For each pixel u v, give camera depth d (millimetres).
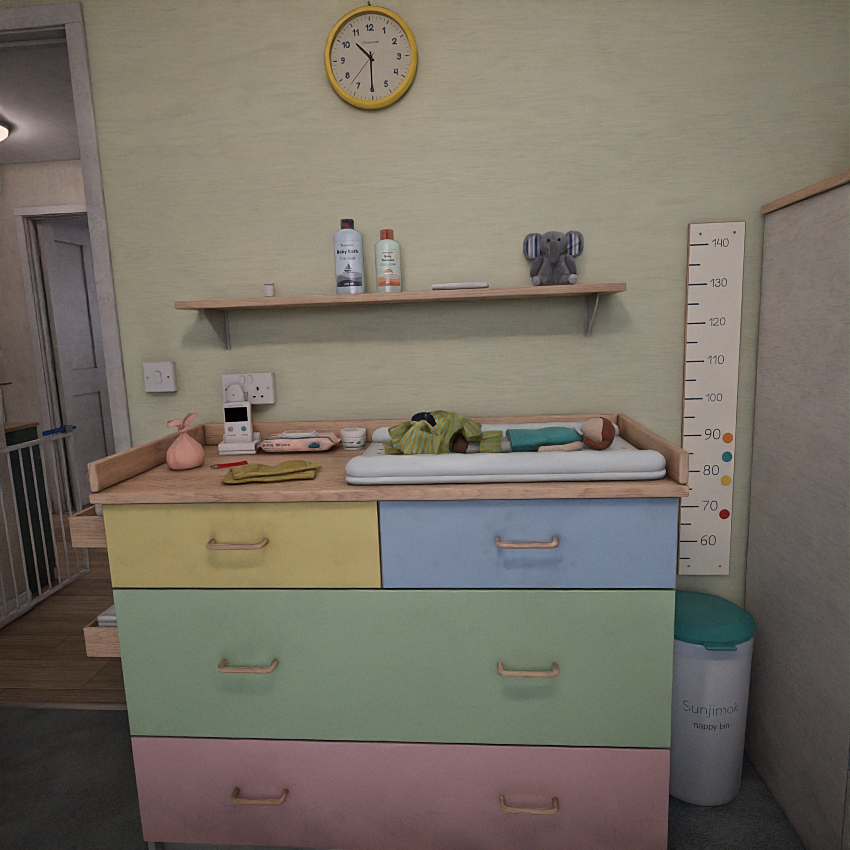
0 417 2690
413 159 1621
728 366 1626
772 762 1573
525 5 1538
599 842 1306
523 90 1571
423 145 1613
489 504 1205
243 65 1618
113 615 1412
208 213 1689
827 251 1279
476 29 1557
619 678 1242
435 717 1291
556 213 1613
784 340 1465
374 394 1733
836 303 1251
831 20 1487
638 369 1660
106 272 1726
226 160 1662
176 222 1701
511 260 1642
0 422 2689
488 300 1664
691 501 1692
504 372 1692
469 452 1376
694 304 1607
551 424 1577
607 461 1196
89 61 1650
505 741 1286
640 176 1581
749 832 1467
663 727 1251
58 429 2922
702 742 1518
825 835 1334
